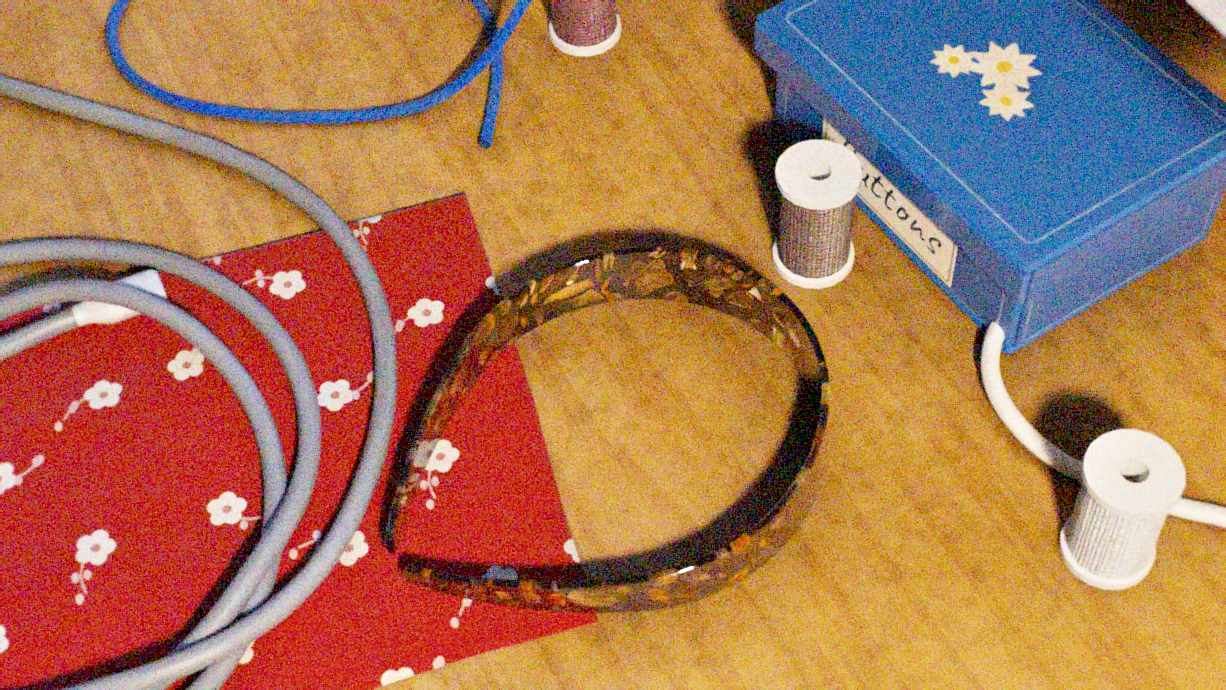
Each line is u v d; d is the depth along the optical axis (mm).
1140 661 488
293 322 576
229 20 670
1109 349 556
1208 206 564
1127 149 538
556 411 550
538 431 544
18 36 670
